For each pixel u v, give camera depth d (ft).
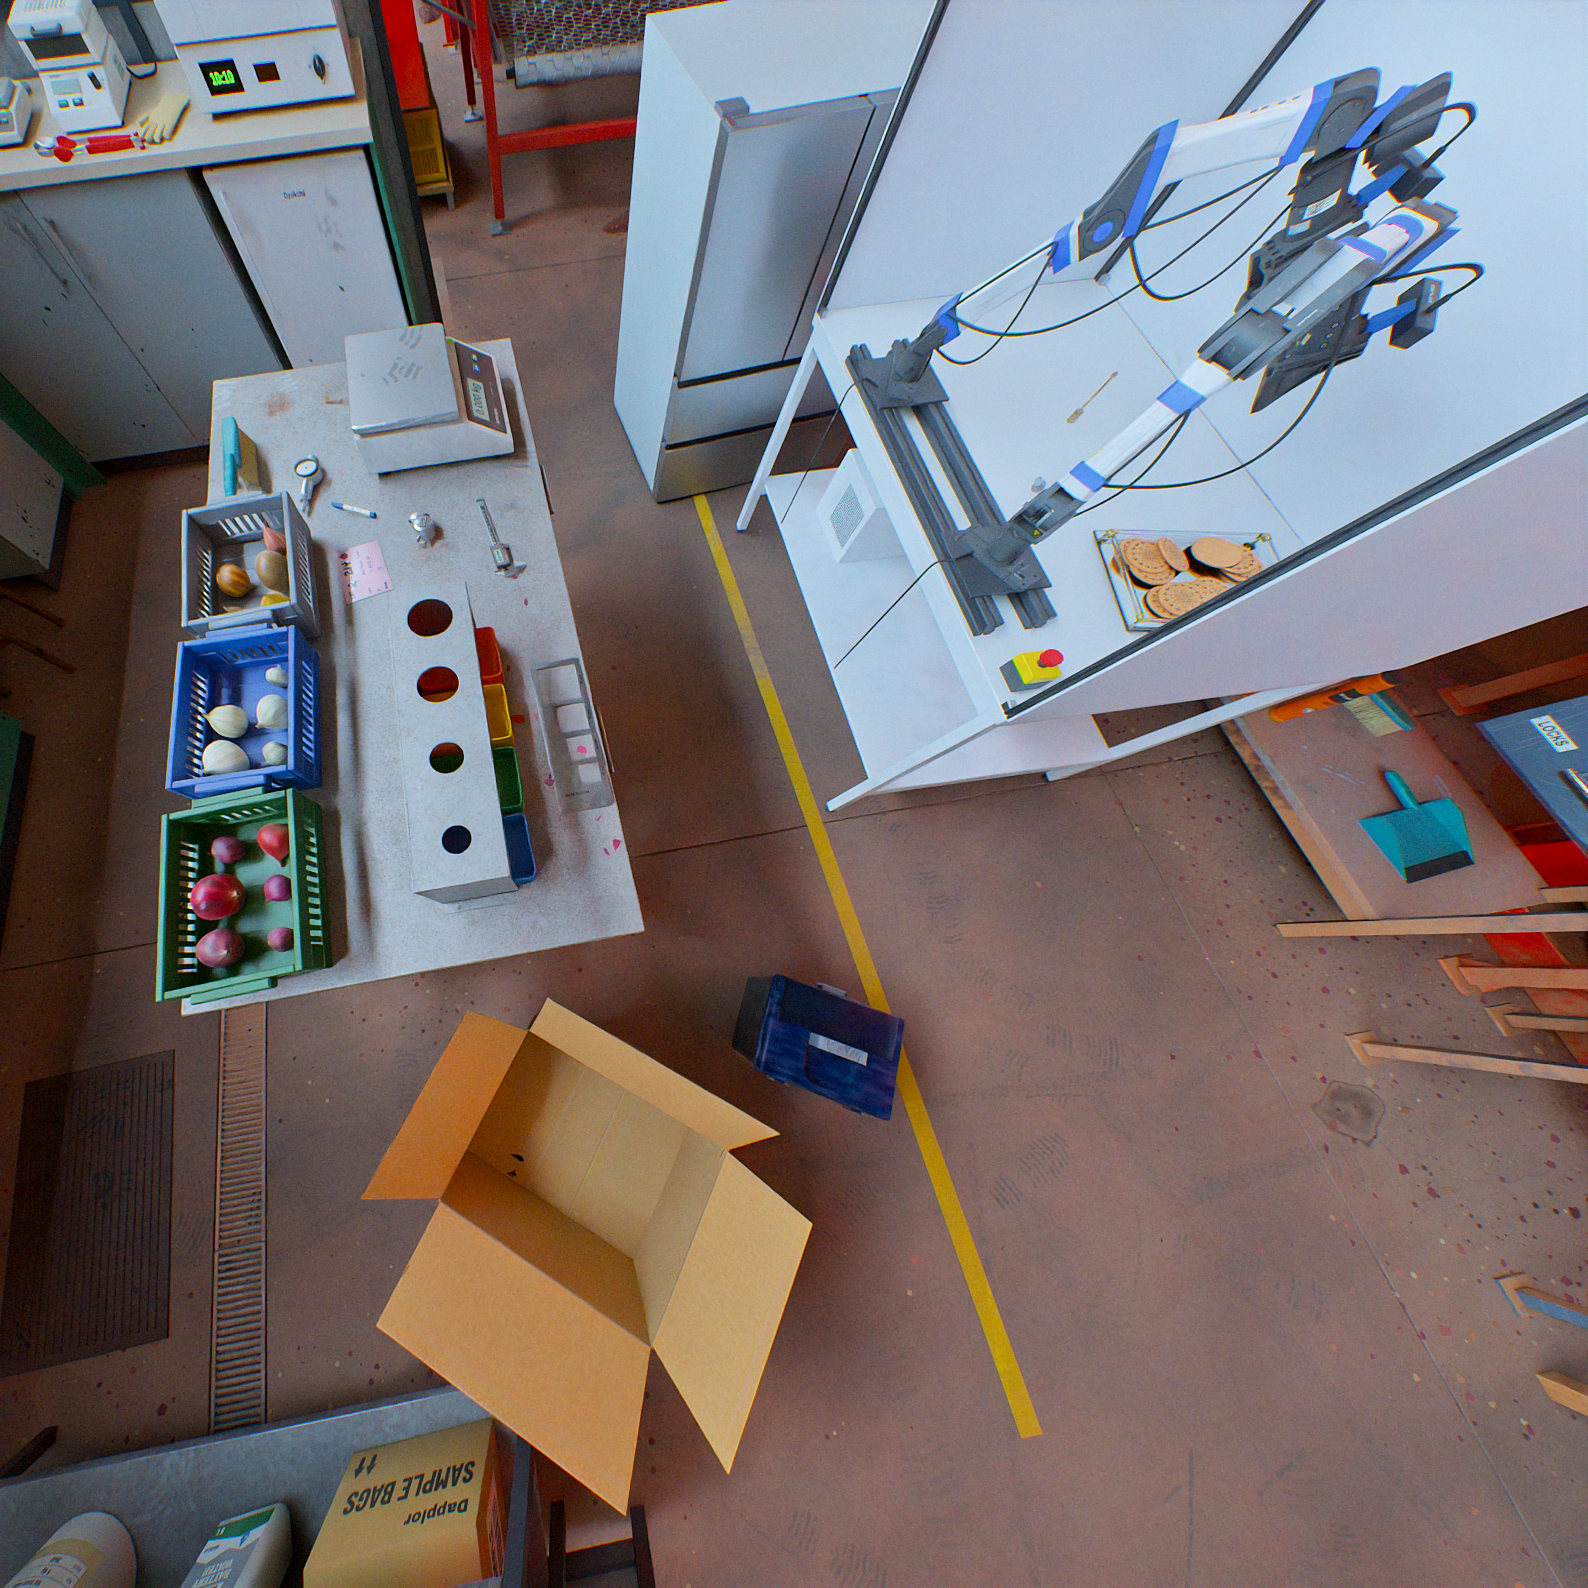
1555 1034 4.739
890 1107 3.852
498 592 3.159
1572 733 3.458
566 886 2.576
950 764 4.922
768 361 5.508
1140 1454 3.920
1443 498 1.650
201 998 2.142
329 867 2.638
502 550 3.206
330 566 3.256
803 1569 3.771
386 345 3.341
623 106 10.340
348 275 5.725
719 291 4.769
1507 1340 4.074
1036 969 5.028
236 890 2.395
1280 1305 4.177
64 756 6.033
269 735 2.824
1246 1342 4.110
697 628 6.373
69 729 6.145
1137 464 3.905
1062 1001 4.932
